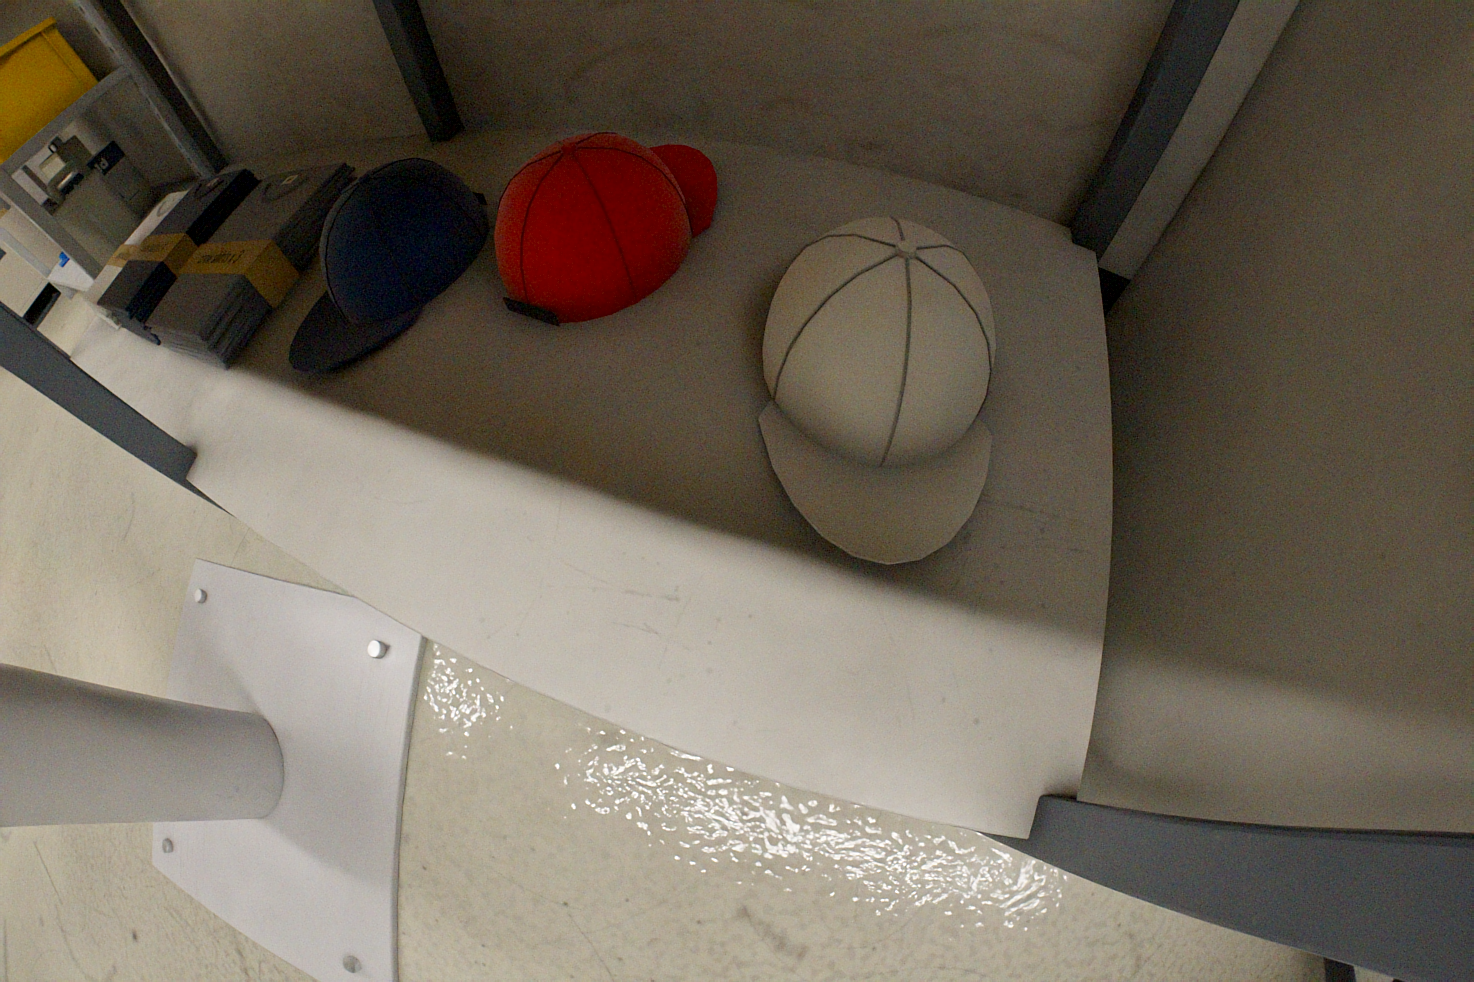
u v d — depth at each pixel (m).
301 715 0.410
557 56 0.491
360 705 0.420
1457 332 0.109
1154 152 0.347
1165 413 0.420
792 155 0.524
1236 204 0.316
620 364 0.400
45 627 0.411
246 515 0.346
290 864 0.340
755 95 0.499
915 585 0.330
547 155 0.356
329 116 0.603
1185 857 0.139
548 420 0.380
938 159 0.506
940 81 0.422
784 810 0.410
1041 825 0.255
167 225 0.455
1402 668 0.124
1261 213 0.281
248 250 0.411
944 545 0.341
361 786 0.387
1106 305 0.583
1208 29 0.223
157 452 0.320
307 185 0.459
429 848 0.380
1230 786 0.215
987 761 0.283
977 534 0.344
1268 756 0.195
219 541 0.499
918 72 0.421
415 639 0.451
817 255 0.323
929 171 0.524
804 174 0.507
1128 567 0.428
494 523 0.346
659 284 0.431
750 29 0.425
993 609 0.323
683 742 0.291
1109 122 0.384
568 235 0.358
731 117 0.534
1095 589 0.326
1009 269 0.452
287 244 0.441
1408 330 0.143
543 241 0.359
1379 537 0.158
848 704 0.300
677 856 0.392
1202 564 0.320
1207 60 0.246
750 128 0.542
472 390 0.392
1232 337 0.325
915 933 0.359
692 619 0.321
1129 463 0.473
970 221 0.481
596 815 0.405
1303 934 0.070
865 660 0.311
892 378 0.303
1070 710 0.294
